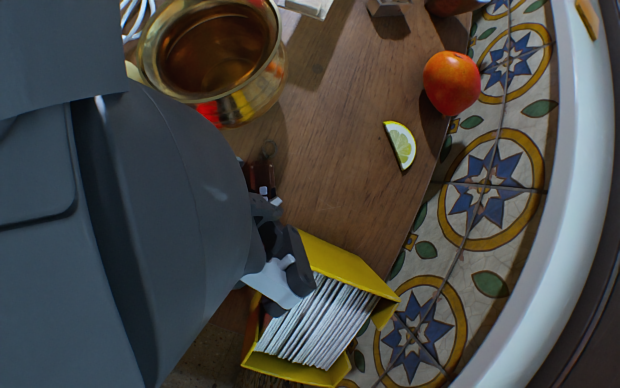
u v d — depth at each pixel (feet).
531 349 0.353
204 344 3.273
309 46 0.774
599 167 0.347
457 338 0.548
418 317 0.761
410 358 0.676
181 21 0.434
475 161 0.811
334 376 0.554
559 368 0.331
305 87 0.787
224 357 3.340
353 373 0.912
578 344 0.326
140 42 0.373
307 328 0.569
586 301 0.361
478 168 0.782
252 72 0.435
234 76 0.745
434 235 0.900
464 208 0.789
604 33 0.360
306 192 0.818
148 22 0.369
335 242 0.848
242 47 0.702
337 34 0.783
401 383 0.633
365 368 0.861
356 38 0.794
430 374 0.552
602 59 0.348
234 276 0.172
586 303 0.358
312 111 0.798
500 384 0.348
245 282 0.285
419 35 0.828
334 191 0.832
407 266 0.983
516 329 0.322
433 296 0.747
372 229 0.864
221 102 0.512
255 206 0.326
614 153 0.380
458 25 0.852
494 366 0.323
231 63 0.738
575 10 0.307
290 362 0.576
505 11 0.728
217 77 0.737
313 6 0.580
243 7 0.445
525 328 0.327
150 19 0.369
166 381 3.227
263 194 0.741
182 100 0.403
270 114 0.779
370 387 0.755
